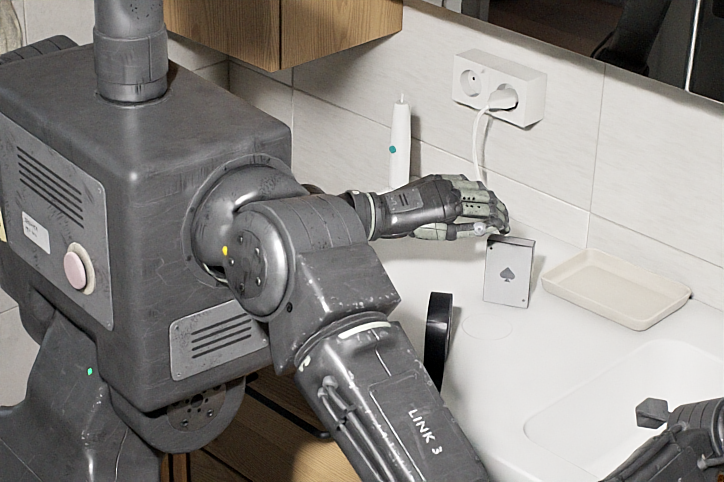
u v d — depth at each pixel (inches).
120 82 51.54
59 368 56.48
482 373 71.39
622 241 80.44
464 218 85.49
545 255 81.81
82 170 49.96
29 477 57.22
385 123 90.93
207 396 54.43
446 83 86.13
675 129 75.50
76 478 55.31
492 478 66.20
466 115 85.81
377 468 45.37
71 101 52.33
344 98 92.88
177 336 51.24
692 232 76.83
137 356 50.83
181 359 51.77
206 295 51.42
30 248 55.31
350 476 74.03
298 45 81.58
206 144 49.42
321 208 48.21
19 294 57.61
